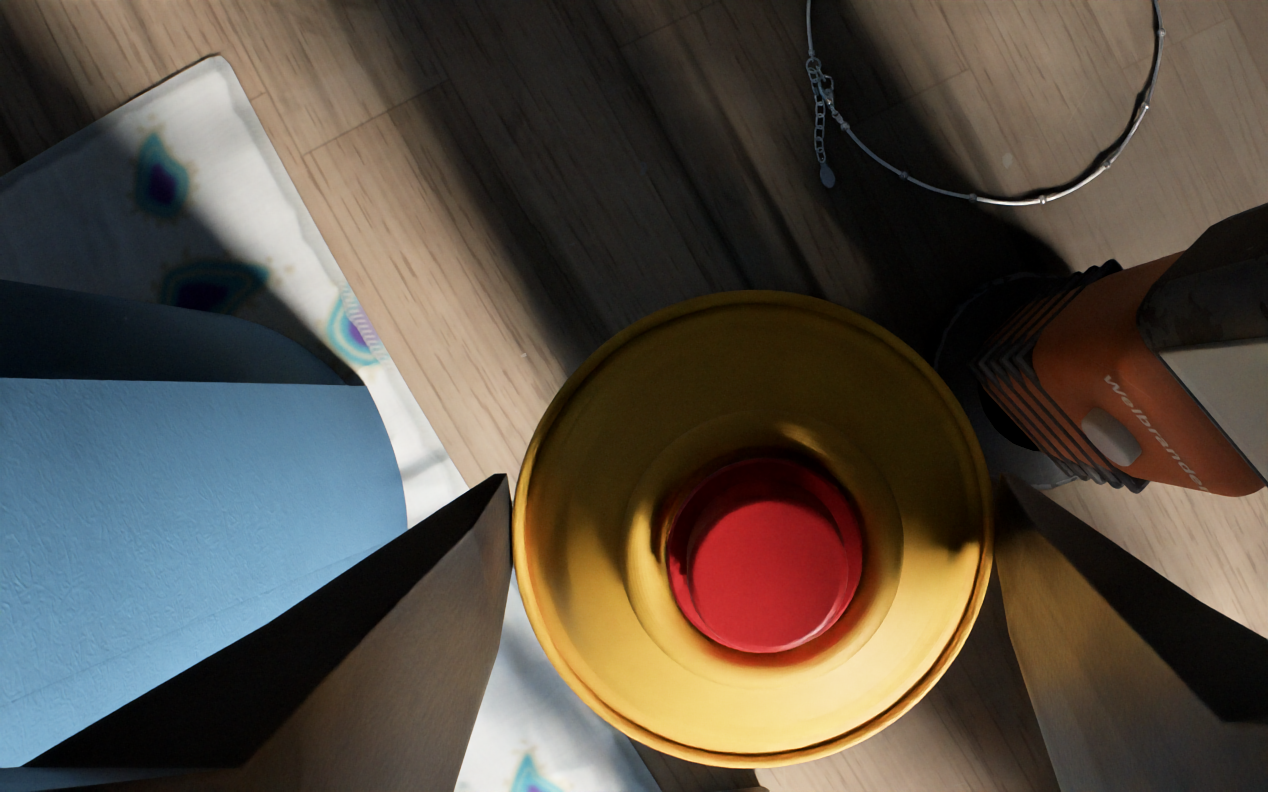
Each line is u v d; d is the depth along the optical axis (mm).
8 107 219
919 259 282
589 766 266
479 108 250
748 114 268
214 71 232
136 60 227
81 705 116
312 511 192
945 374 267
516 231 254
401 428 249
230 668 72
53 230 224
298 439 194
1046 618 112
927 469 121
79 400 126
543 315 257
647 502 104
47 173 222
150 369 156
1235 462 163
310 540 189
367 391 243
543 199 256
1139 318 148
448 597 95
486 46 249
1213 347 127
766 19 267
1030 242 290
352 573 89
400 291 248
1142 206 298
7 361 120
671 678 113
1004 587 126
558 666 117
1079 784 107
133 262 229
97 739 62
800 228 273
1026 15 286
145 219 230
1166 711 87
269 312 239
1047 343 197
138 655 129
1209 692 83
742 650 106
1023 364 206
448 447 253
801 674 109
